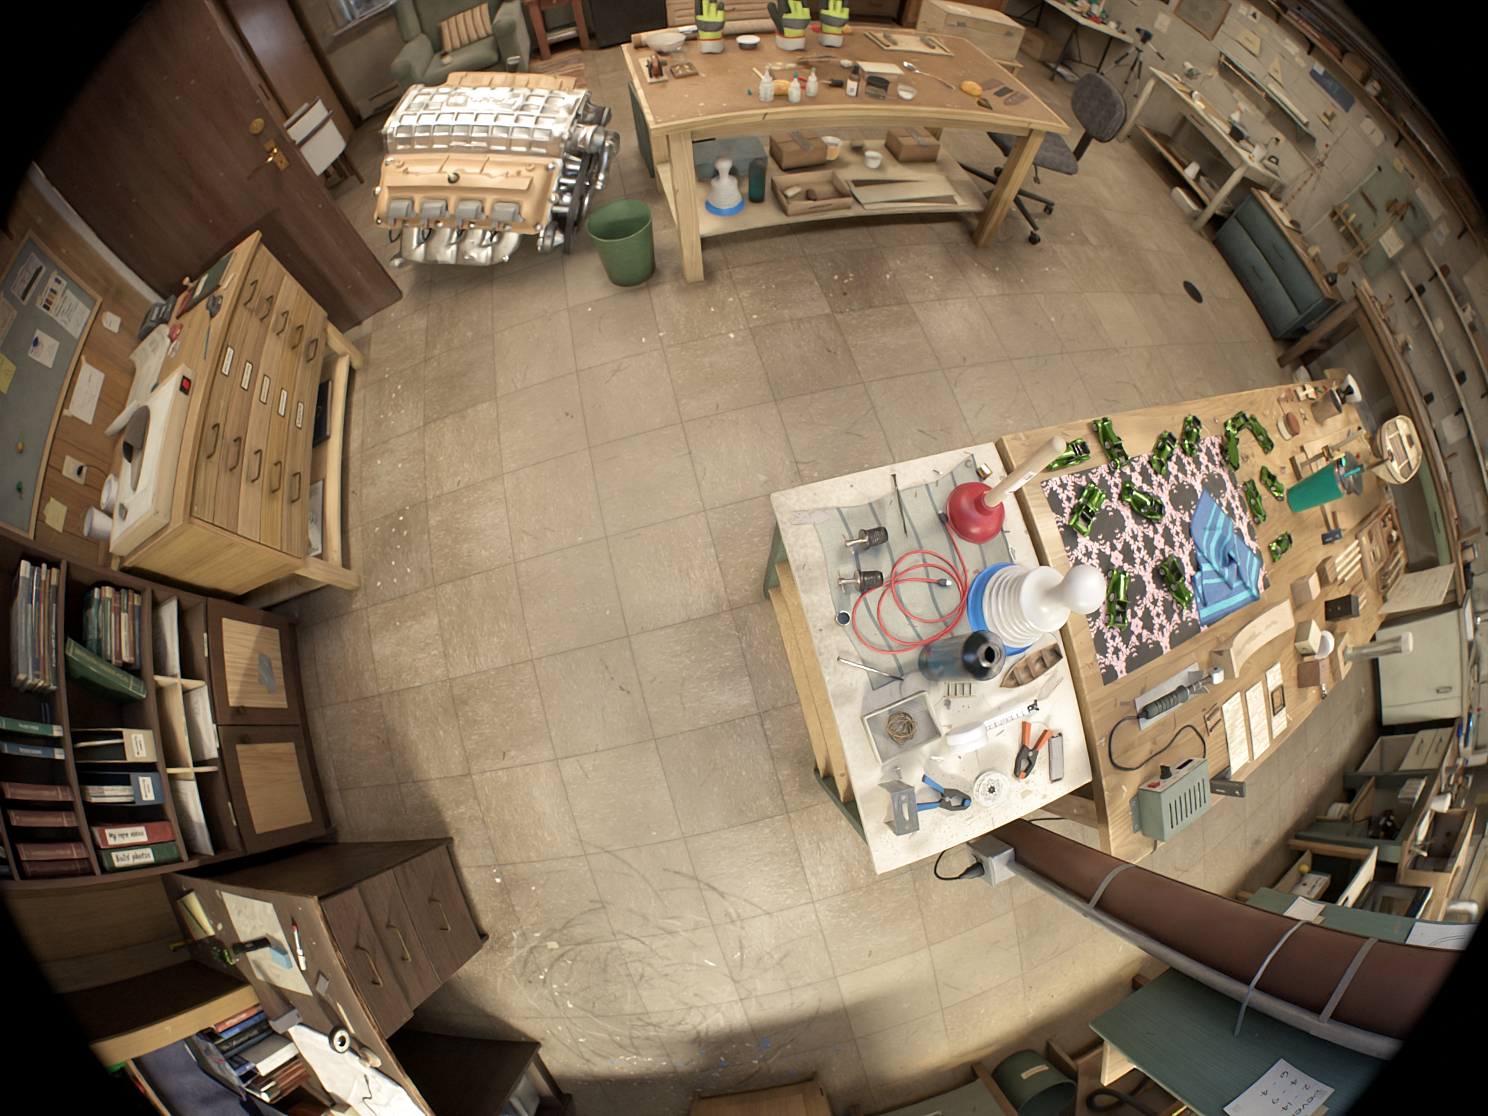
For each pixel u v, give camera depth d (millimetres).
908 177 1761
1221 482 822
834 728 1054
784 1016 1274
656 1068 1209
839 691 760
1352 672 1474
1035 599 660
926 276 1856
